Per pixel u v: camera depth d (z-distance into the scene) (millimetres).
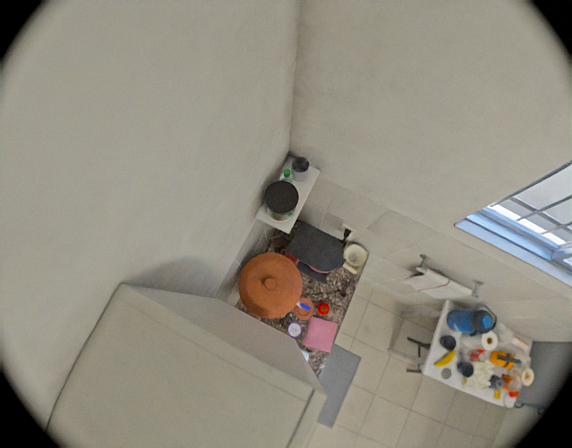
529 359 1515
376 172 874
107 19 182
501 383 1456
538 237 864
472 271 1171
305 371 414
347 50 544
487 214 899
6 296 194
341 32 514
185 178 406
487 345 1403
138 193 317
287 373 339
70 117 194
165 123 307
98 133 226
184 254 528
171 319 345
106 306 348
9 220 177
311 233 1296
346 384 2162
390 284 1998
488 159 612
